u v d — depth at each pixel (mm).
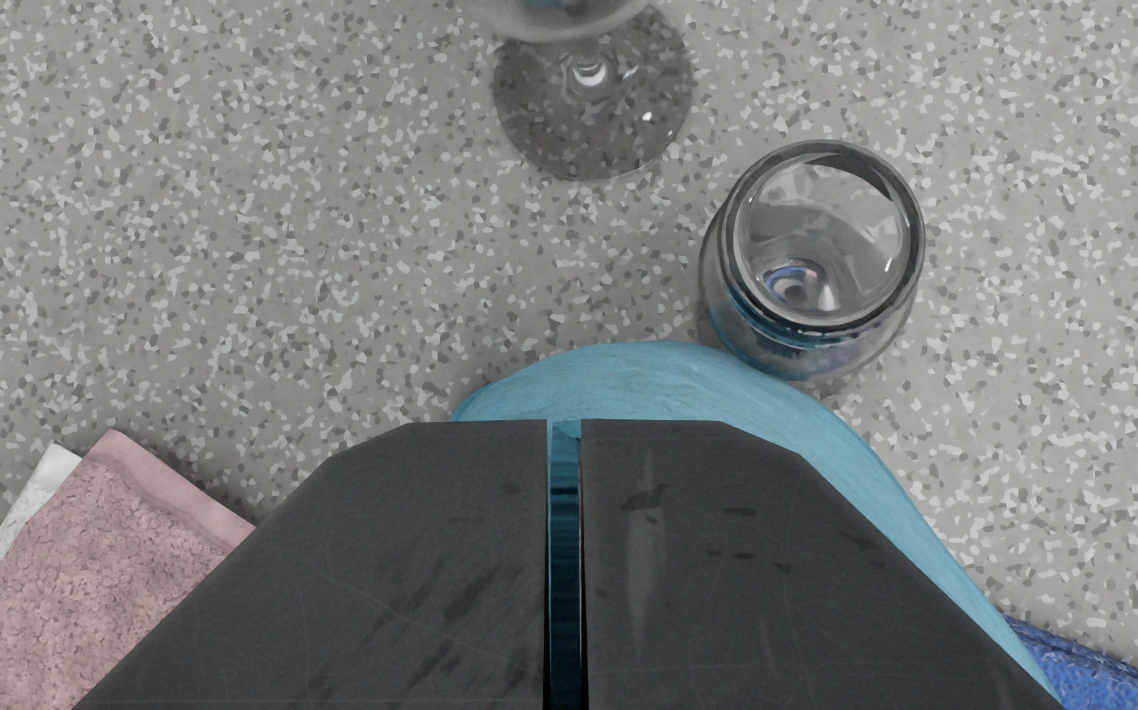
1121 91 414
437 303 423
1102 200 411
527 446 100
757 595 84
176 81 437
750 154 420
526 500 94
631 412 150
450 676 78
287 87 434
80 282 432
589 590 85
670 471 97
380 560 88
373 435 420
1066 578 400
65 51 441
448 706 75
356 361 423
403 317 423
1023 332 409
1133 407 404
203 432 424
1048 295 409
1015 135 415
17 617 391
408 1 434
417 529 91
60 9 442
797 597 84
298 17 436
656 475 97
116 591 391
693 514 92
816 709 75
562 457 111
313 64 434
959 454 406
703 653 79
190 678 78
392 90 431
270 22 437
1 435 429
